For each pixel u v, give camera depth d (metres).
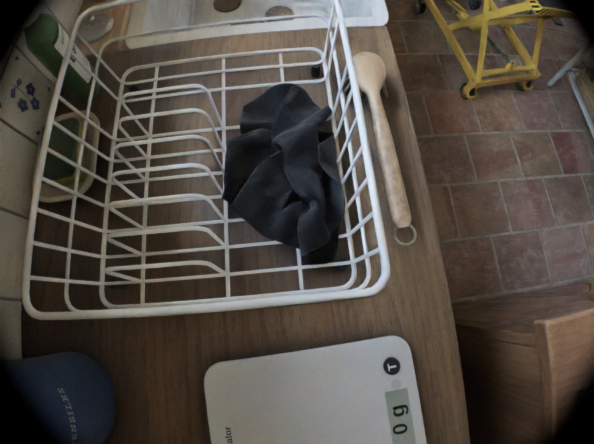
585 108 1.277
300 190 0.302
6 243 0.308
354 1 0.548
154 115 0.282
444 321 0.323
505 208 1.302
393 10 1.624
